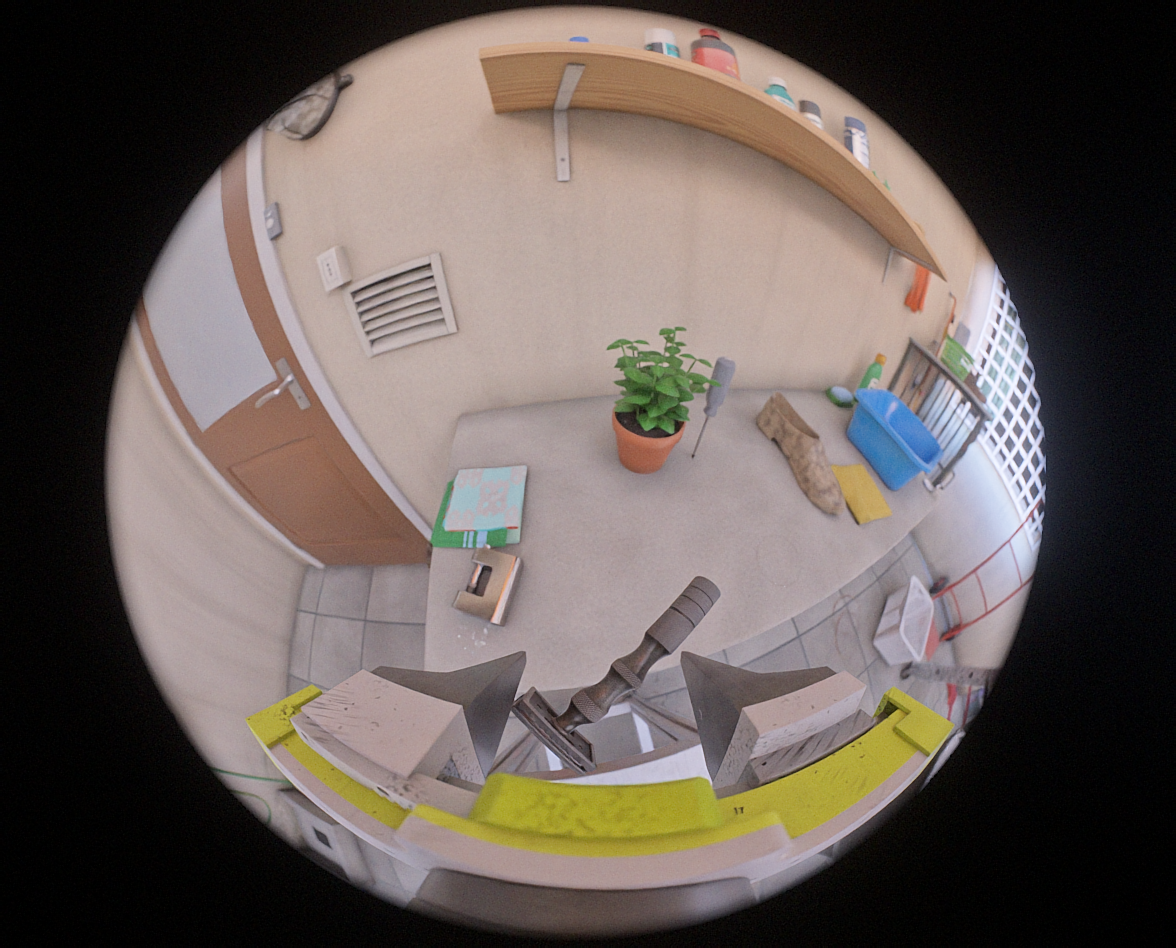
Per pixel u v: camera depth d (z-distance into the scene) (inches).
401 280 13.51
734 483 16.94
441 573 13.57
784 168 7.72
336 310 13.38
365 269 12.06
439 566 13.85
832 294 16.29
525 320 18.11
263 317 10.50
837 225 10.27
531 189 10.89
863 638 27.63
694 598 4.20
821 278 15.19
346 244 10.06
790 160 6.29
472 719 2.07
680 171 9.98
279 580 33.61
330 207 7.31
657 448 14.99
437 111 4.64
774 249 13.94
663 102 4.59
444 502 16.58
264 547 31.57
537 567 13.86
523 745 13.79
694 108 4.49
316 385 16.78
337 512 31.19
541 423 21.71
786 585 11.88
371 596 40.66
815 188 8.15
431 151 7.14
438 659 10.43
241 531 25.97
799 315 18.68
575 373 22.26
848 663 25.71
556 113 6.43
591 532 15.15
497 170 9.44
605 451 19.33
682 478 17.44
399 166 7.23
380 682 2.00
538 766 23.75
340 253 10.02
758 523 14.75
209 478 18.43
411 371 19.20
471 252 13.53
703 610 4.08
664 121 6.80
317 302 12.21
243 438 17.45
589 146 8.73
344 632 34.96
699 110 4.55
